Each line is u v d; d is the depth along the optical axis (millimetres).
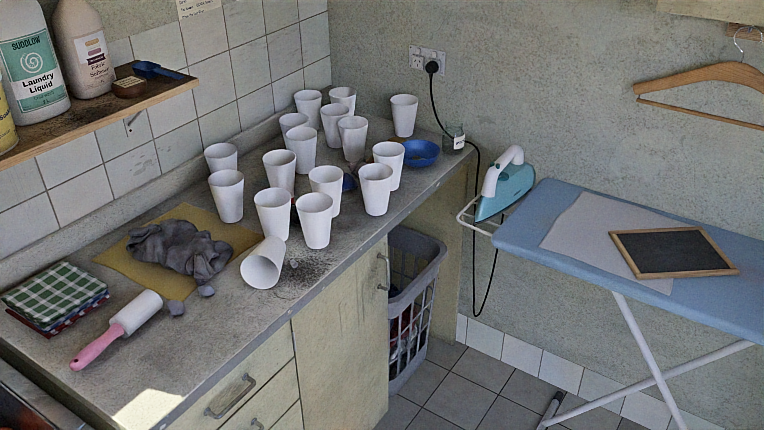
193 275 1474
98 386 1204
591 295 2054
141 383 1210
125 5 1490
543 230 1653
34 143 1193
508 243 1610
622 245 1583
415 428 2188
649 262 1530
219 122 1856
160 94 1383
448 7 1853
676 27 1533
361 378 1867
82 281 1396
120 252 1548
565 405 2266
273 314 1366
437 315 2469
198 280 1436
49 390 1301
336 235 1604
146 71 1432
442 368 2412
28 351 1280
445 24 1885
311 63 2127
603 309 2053
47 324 1292
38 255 1472
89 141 1518
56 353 1275
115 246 1568
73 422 1160
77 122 1266
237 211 1634
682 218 1695
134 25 1526
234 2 1762
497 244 1624
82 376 1225
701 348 1916
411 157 1928
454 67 1938
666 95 1622
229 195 1590
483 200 1700
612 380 2170
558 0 1663
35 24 1196
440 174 1853
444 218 2206
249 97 1928
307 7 2021
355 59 2143
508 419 2217
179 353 1273
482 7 1793
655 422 2150
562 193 1802
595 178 1847
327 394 1714
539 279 2144
